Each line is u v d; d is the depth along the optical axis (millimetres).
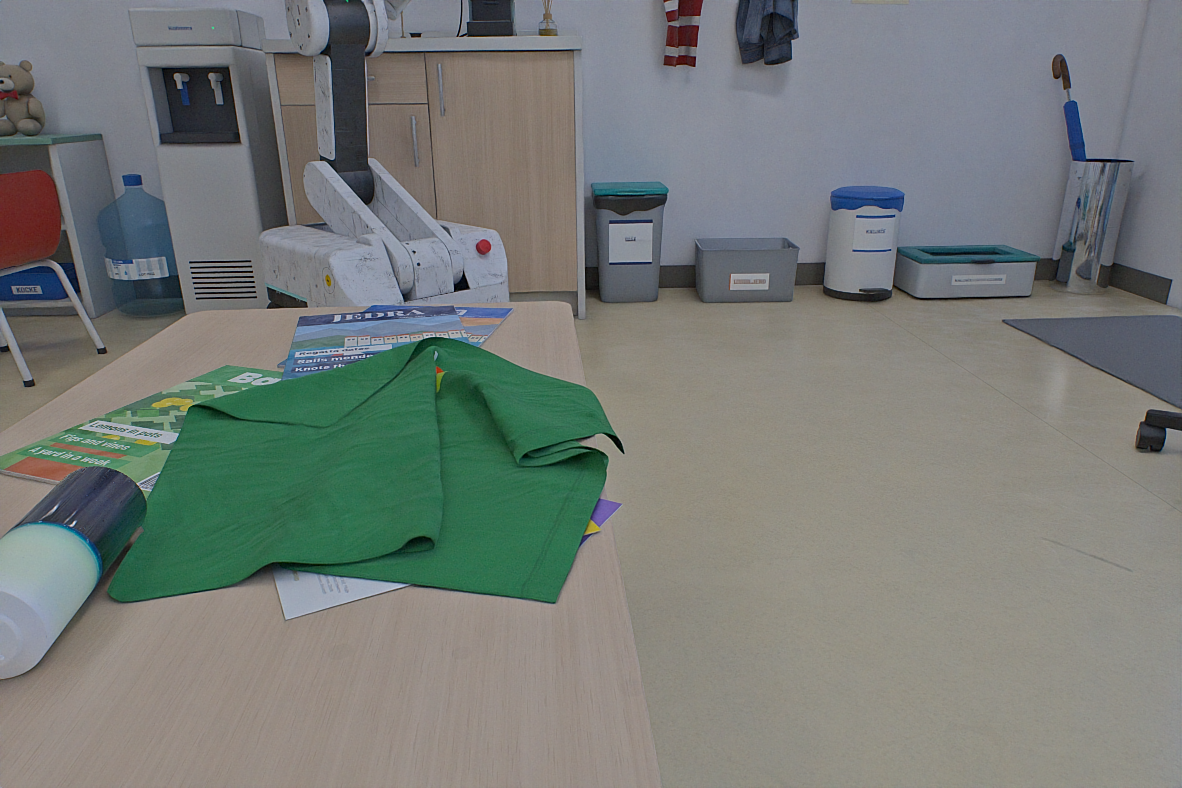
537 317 1108
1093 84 3018
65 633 461
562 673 424
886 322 2697
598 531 561
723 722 988
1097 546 1358
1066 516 1455
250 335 1041
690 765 925
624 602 482
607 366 2295
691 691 1040
